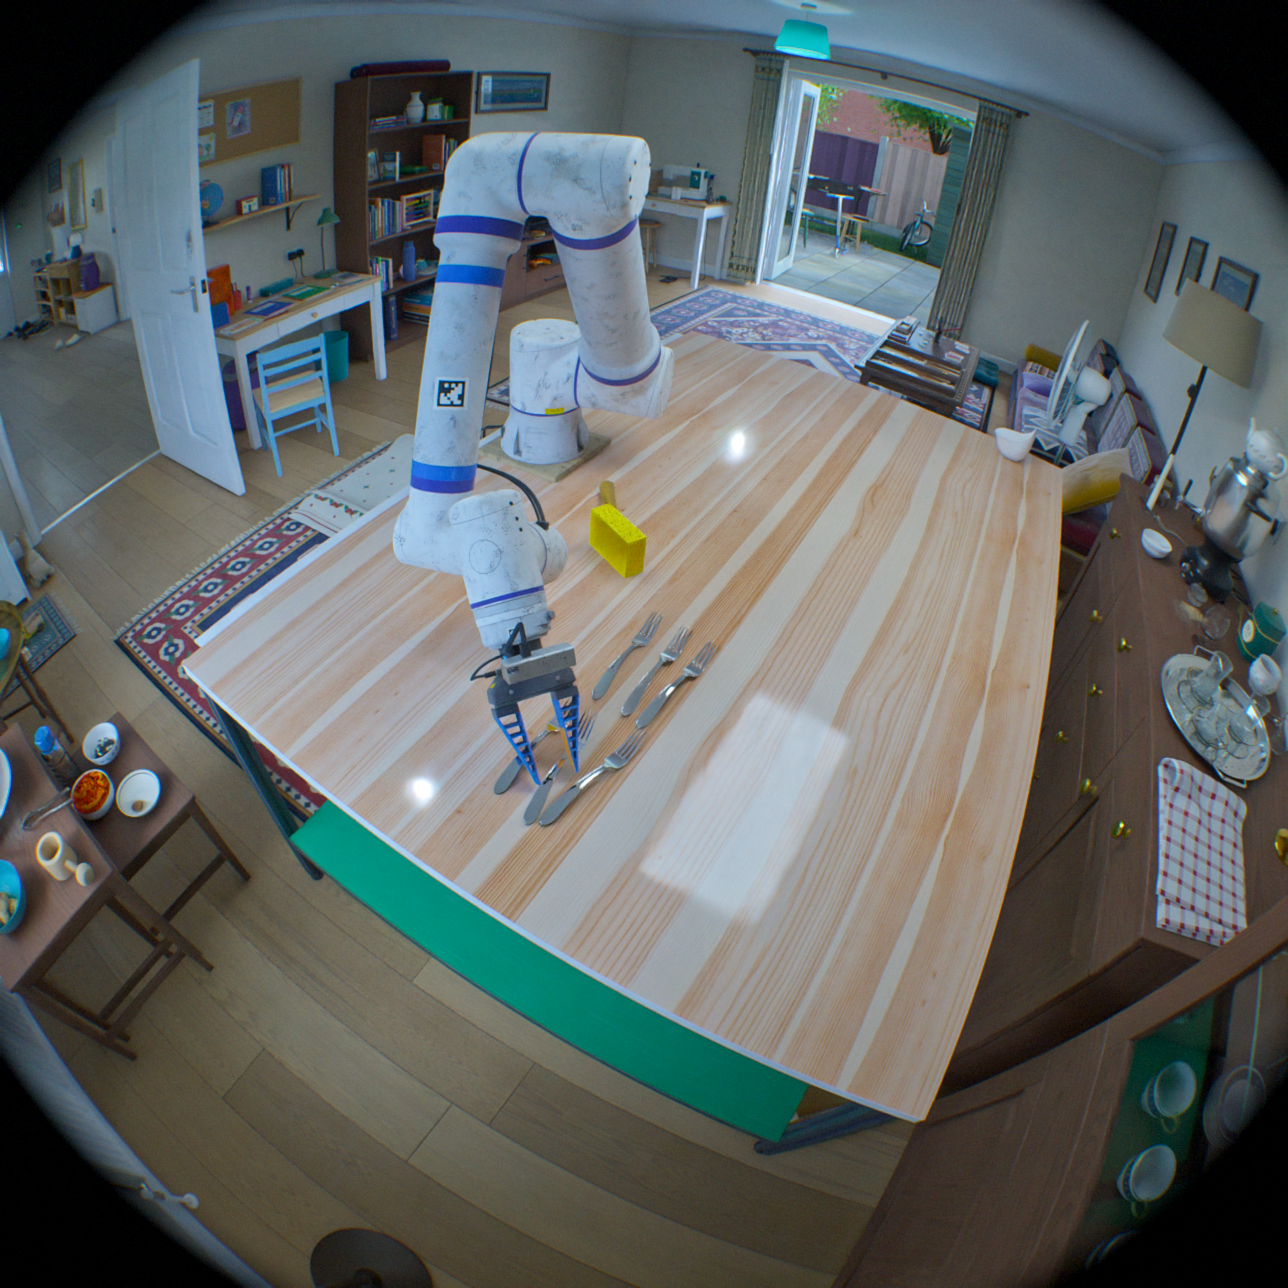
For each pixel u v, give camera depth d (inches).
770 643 46.89
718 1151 46.62
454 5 110.46
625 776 38.30
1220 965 21.00
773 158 181.90
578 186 30.78
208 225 94.00
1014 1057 43.16
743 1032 28.23
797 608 49.73
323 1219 36.41
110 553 92.93
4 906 30.84
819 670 45.49
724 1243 39.84
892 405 78.74
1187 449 89.26
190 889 52.06
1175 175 109.50
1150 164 123.11
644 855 34.85
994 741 42.18
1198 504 79.74
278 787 67.80
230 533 98.80
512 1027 53.78
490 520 34.41
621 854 34.77
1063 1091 28.20
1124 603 58.19
